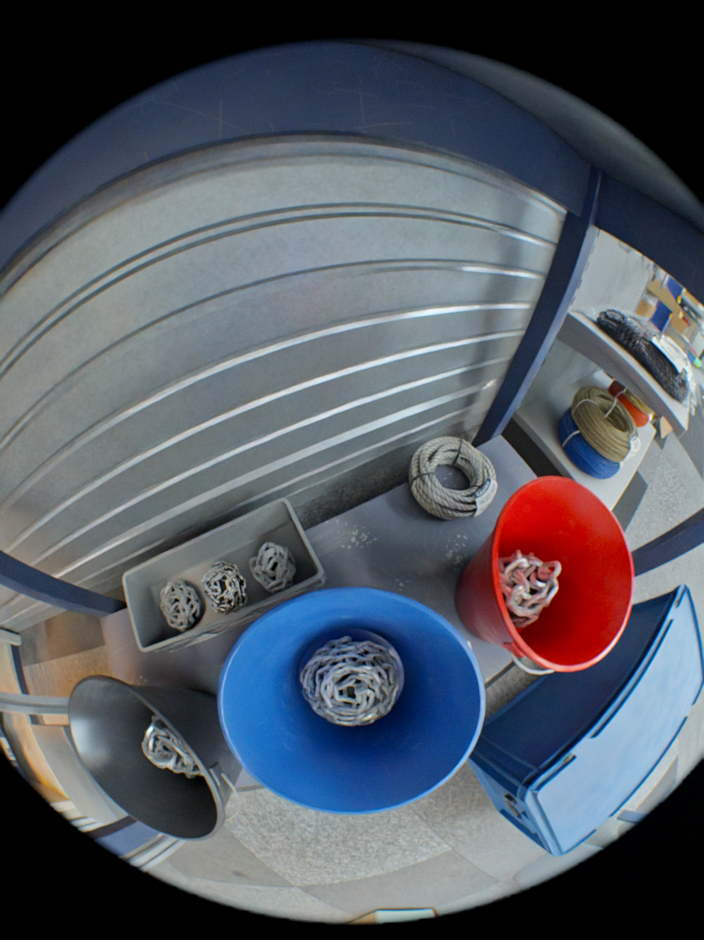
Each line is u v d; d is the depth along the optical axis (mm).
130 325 205
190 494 480
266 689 303
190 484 460
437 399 664
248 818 262
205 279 218
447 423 771
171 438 367
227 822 237
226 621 388
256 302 274
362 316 366
